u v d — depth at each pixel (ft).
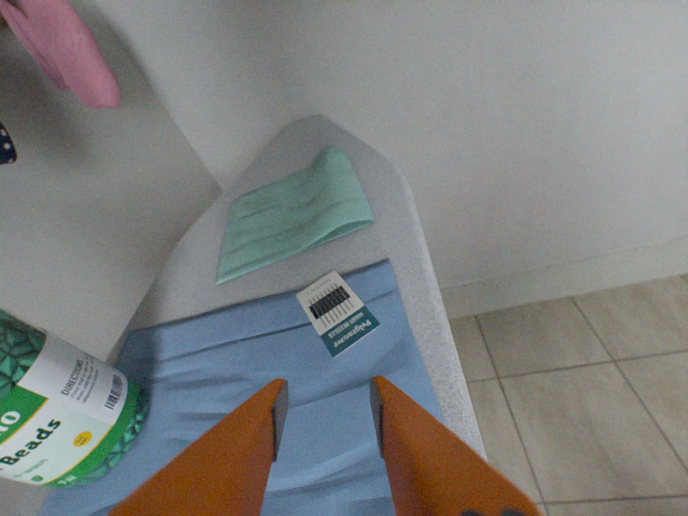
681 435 2.618
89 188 1.640
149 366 0.995
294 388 0.764
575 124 2.431
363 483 0.577
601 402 2.953
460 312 4.005
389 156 2.618
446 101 2.322
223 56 2.133
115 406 0.765
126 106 2.010
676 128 2.448
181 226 2.225
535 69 2.177
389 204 1.169
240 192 1.731
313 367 0.787
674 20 1.986
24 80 1.464
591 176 2.735
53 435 0.655
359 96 2.301
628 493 2.493
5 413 0.591
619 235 3.185
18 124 1.396
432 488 0.178
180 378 0.916
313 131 2.016
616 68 2.170
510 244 3.275
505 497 0.168
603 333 3.357
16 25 1.333
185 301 1.184
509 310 3.900
